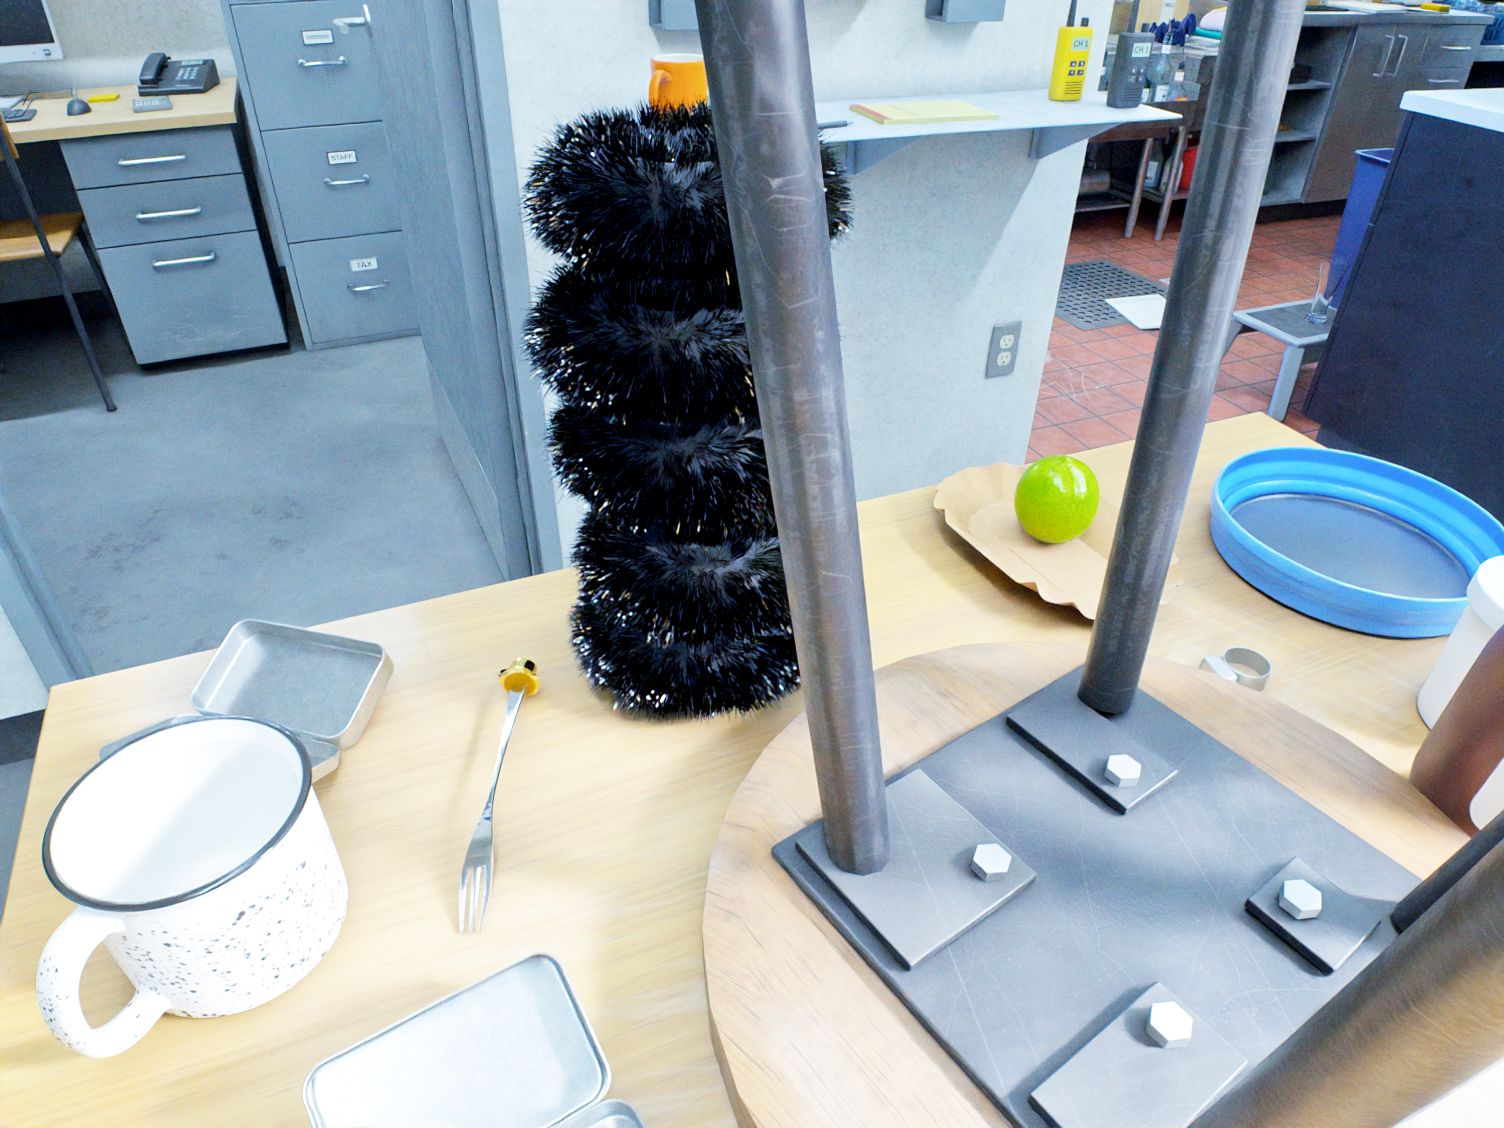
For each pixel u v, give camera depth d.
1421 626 0.542
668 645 0.475
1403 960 0.164
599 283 0.397
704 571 0.434
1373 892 0.361
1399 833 0.391
